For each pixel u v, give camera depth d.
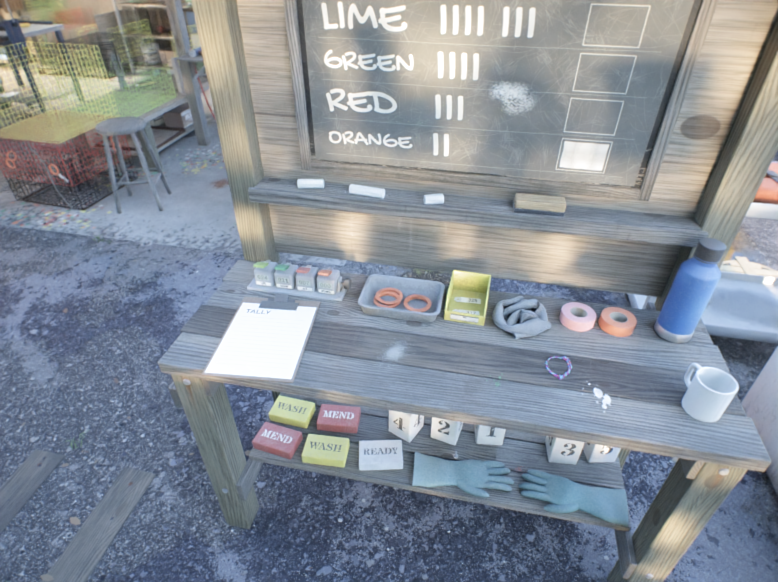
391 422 1.671
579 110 1.194
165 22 6.777
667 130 1.174
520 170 1.311
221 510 1.792
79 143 4.193
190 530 1.732
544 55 1.140
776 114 1.075
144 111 4.084
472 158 1.318
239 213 1.519
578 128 1.219
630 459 1.972
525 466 1.602
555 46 1.125
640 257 1.402
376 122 1.313
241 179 1.446
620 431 1.080
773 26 1.033
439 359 1.255
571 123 1.216
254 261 1.613
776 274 3.015
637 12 1.056
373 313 1.383
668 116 1.156
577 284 1.495
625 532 1.456
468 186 1.380
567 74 1.154
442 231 1.481
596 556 1.669
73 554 1.658
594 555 1.671
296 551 1.677
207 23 1.204
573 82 1.161
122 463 1.945
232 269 1.574
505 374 1.214
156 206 3.700
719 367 1.237
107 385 2.271
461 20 1.132
